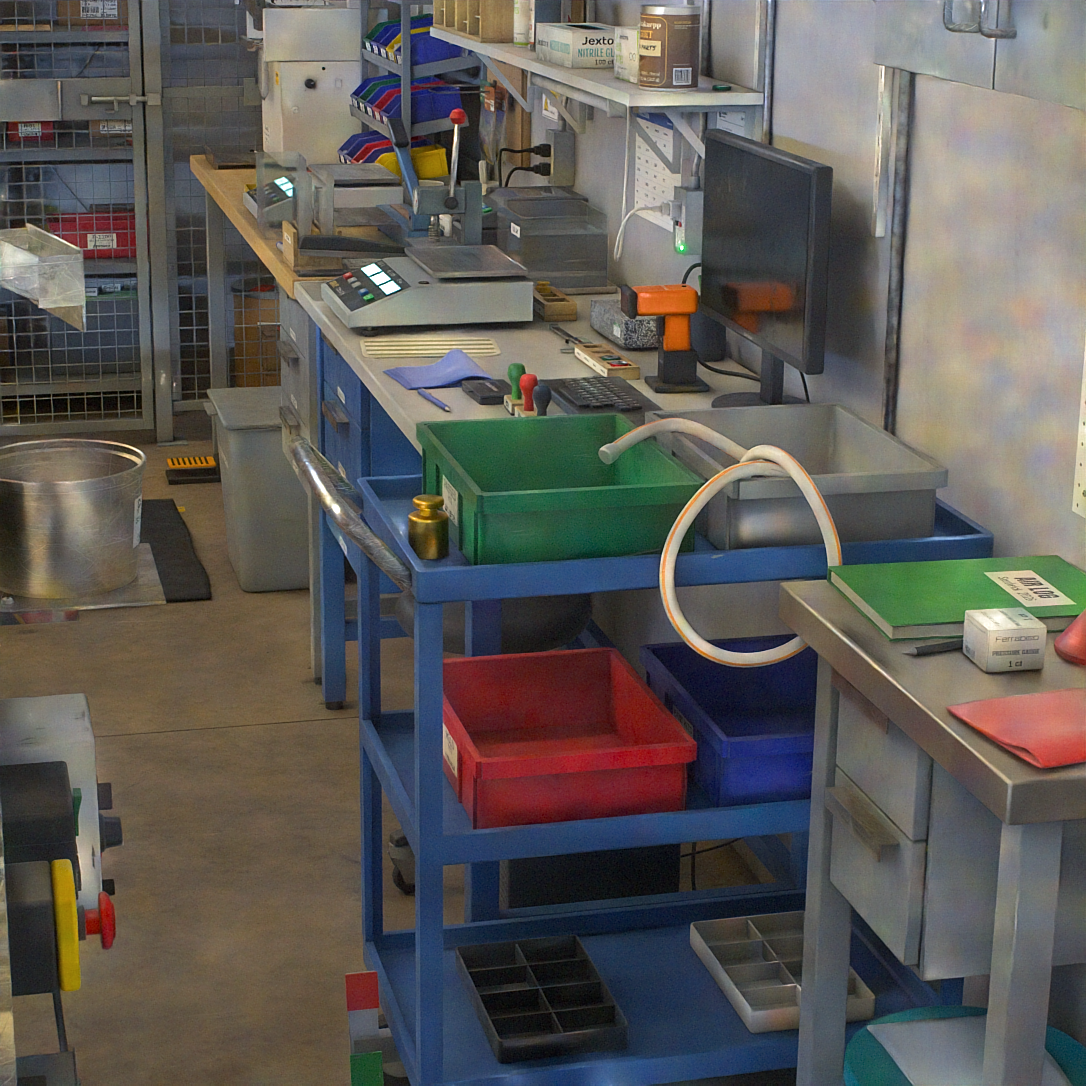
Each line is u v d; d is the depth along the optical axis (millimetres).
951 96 3036
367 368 3790
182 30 7539
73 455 1937
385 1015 3094
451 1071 2949
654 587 2744
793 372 3692
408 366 3773
